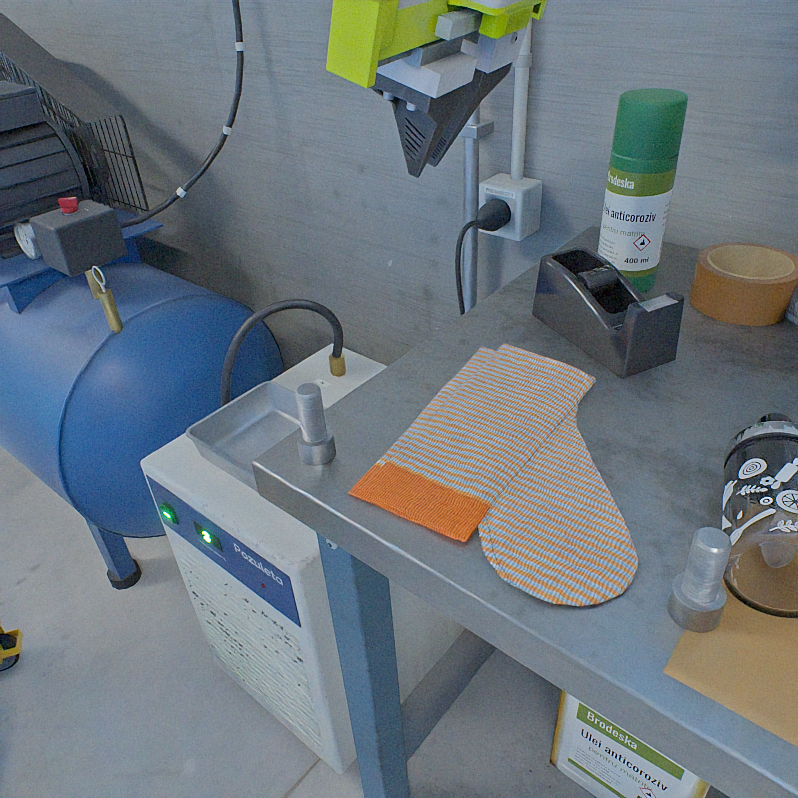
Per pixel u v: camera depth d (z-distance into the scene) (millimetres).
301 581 842
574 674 401
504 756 984
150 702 1296
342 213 1225
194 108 1356
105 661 1374
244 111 1263
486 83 363
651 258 723
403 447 545
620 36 779
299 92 1148
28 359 1178
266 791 1153
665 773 797
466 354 665
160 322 1154
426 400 606
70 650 1399
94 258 1129
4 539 1667
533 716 1030
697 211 819
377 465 533
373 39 265
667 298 597
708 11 712
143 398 1129
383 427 577
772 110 718
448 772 970
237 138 1314
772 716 359
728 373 615
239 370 1246
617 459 529
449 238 1091
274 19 1105
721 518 474
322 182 1220
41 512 1738
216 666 1352
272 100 1200
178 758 1206
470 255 1030
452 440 546
